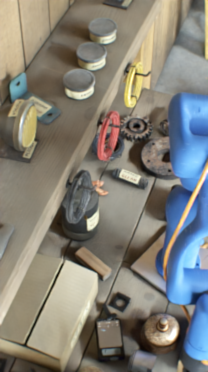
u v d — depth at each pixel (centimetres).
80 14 166.5
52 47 157.3
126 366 149.5
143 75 157.1
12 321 145.1
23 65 150.3
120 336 151.6
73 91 142.2
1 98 143.4
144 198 182.3
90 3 169.9
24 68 151.5
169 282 117.1
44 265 154.8
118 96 209.2
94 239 173.3
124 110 205.0
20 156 133.3
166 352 151.2
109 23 157.7
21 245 119.8
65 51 156.2
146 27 168.6
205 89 335.9
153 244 170.5
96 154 186.9
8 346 145.8
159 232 174.8
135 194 183.2
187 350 116.9
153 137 197.4
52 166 132.3
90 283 152.6
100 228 175.6
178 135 114.6
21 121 123.2
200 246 165.1
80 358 150.9
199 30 369.6
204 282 116.1
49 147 135.6
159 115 203.6
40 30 153.8
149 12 167.4
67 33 161.0
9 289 116.6
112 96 153.2
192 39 363.7
